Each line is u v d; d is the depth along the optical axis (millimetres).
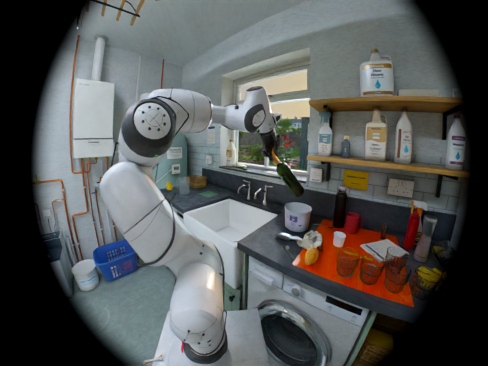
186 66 2176
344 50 914
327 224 963
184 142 1896
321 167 1093
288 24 1147
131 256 1440
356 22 833
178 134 1822
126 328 878
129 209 239
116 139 1655
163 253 258
